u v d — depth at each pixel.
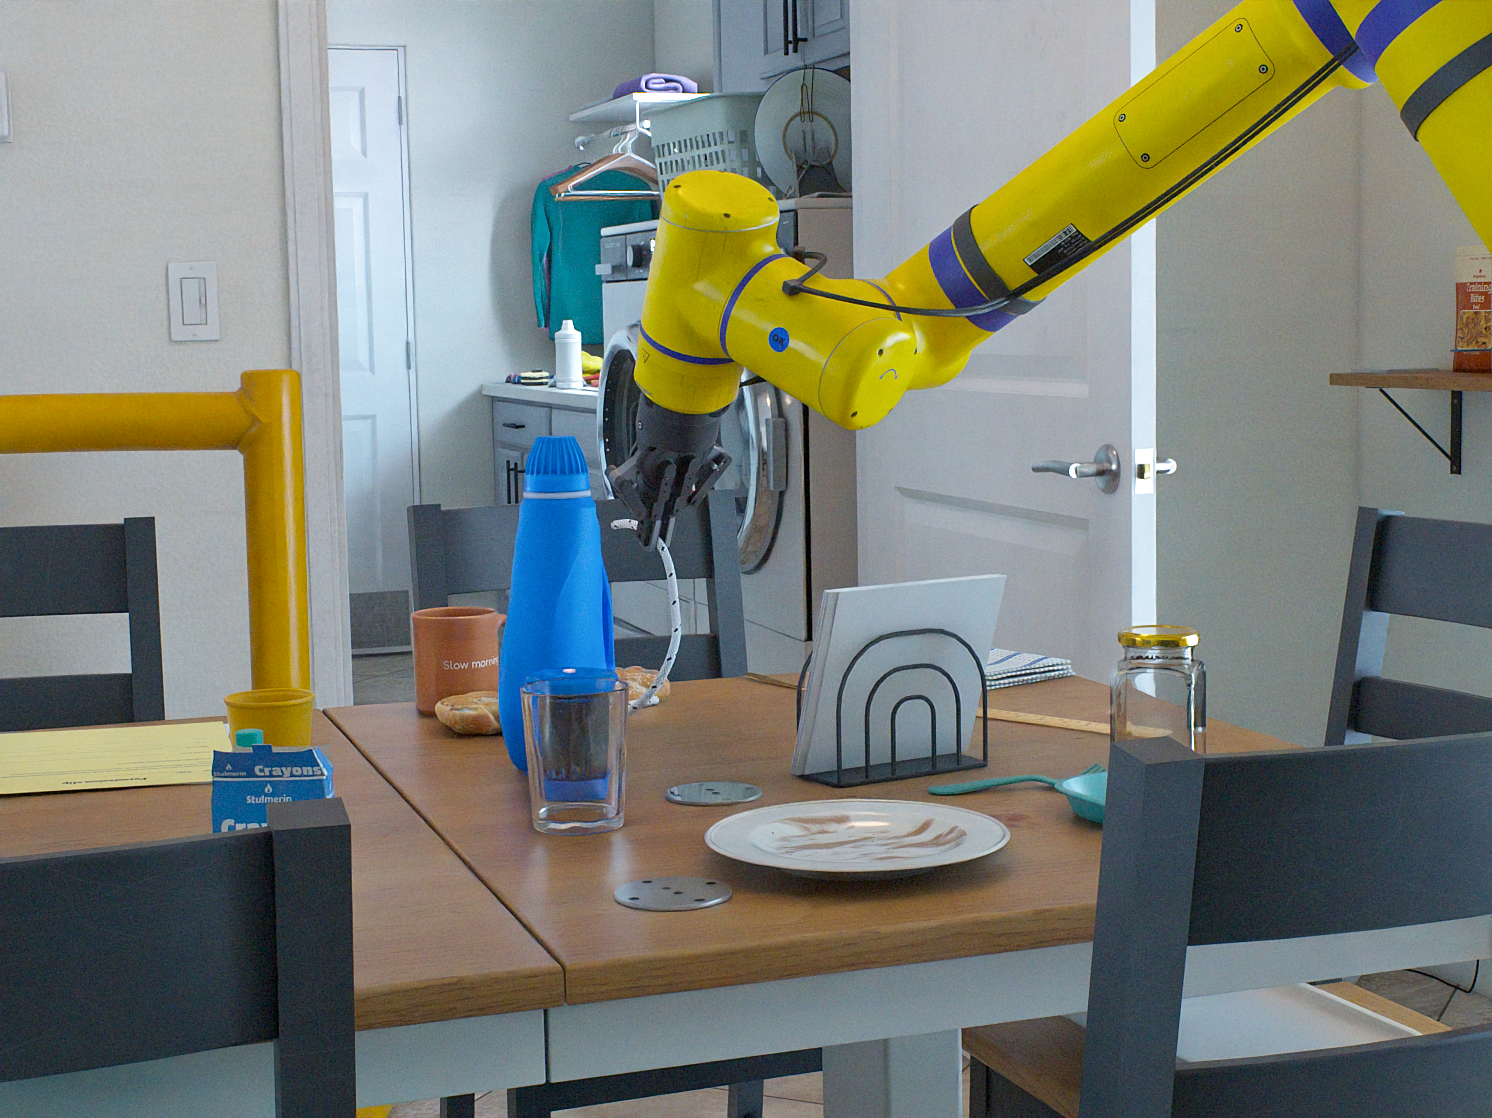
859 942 1.379
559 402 6.718
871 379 1.842
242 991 0.962
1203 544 3.895
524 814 1.719
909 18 3.417
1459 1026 3.550
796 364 1.855
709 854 1.580
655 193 7.856
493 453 7.750
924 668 1.843
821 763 1.830
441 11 7.556
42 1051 0.928
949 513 3.386
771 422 4.377
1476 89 1.507
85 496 3.281
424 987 1.292
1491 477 3.635
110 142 3.247
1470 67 1.506
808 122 4.736
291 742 1.751
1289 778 1.074
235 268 3.320
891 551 3.587
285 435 3.039
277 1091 0.993
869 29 3.558
